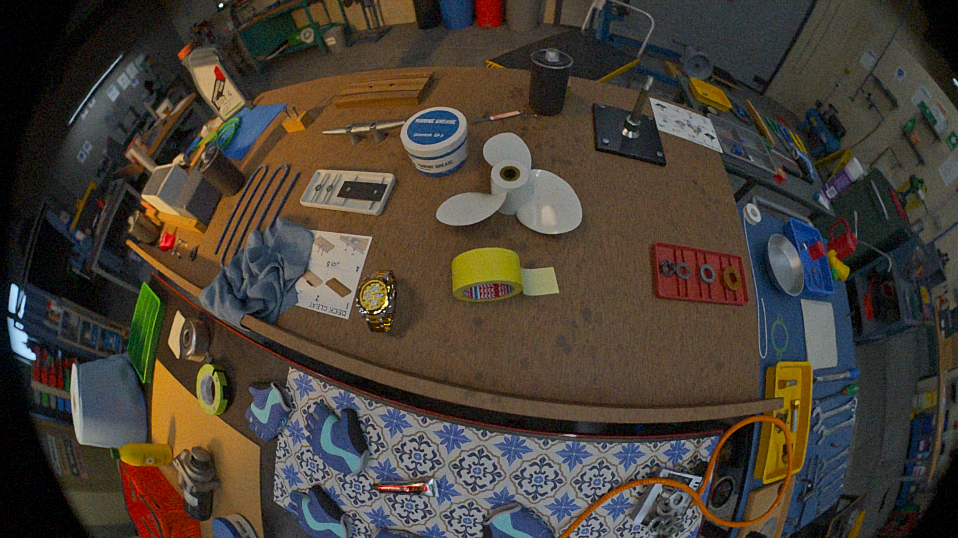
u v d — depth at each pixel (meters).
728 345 0.337
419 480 0.345
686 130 0.529
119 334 0.942
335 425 0.364
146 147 0.750
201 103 2.775
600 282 0.386
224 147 0.545
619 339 0.353
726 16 1.683
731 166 0.556
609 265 0.396
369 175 0.461
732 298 0.364
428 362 0.345
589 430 1.049
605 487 0.343
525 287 0.374
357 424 0.378
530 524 0.300
